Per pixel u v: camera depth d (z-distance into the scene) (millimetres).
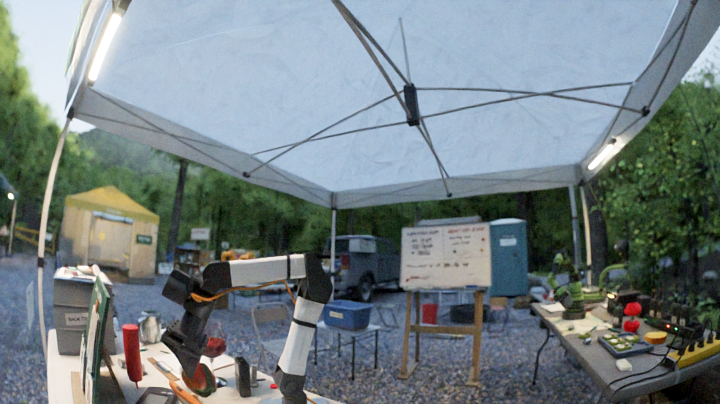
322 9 1317
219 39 1275
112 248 7112
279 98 1844
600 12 617
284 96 1850
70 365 405
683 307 390
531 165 2301
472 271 2231
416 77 2006
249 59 1474
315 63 1725
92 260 6296
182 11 857
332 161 2878
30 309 828
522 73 1458
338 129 2457
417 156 2633
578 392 1160
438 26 1553
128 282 5466
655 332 487
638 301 796
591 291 1399
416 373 2241
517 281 5928
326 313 2586
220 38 1273
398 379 2130
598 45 794
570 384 1324
